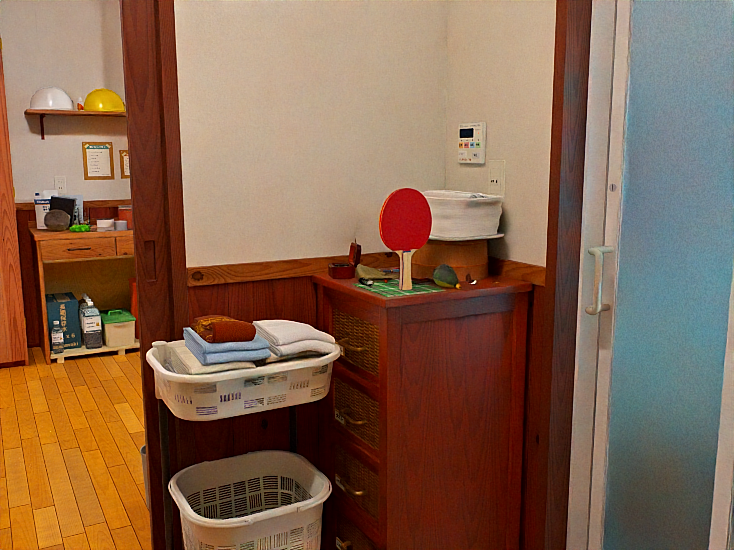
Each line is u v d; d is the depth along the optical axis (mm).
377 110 2090
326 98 2005
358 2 2010
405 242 1763
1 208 4171
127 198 4977
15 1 4473
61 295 4707
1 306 4247
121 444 3178
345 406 1993
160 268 1890
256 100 1907
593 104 1776
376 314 1753
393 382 1728
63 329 4533
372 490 1885
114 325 4587
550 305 1841
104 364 4409
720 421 1567
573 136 1775
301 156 1994
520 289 1869
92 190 4857
